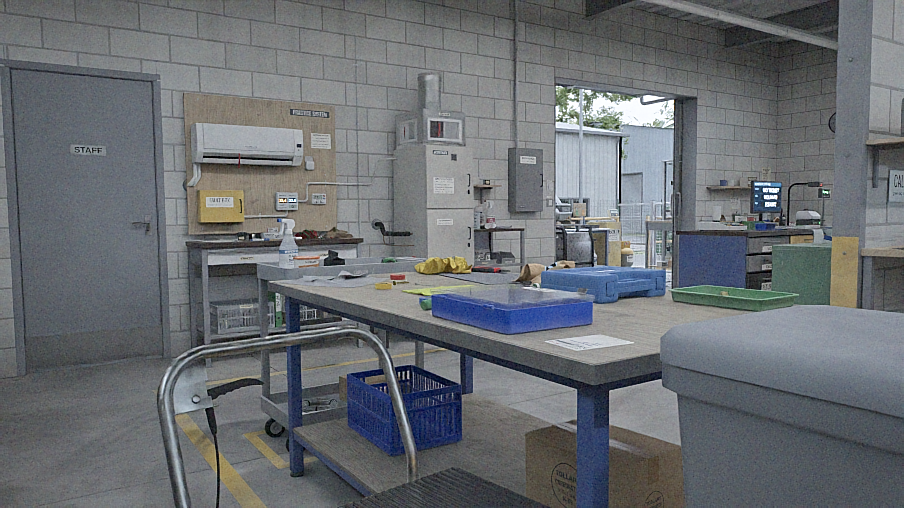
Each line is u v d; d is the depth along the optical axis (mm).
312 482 2602
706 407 1029
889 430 797
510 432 2553
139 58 4690
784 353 911
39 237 4422
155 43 4742
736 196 8744
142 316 4800
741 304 1745
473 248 5605
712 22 8074
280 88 5264
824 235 3128
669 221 8713
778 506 943
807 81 8806
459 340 1495
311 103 5415
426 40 5987
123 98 4658
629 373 1195
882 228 2891
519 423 2661
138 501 2445
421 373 2695
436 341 1689
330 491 2516
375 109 5740
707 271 5334
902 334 934
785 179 9118
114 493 2518
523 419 2712
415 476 1148
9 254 4321
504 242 6610
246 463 2809
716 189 8496
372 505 965
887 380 796
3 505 2422
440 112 5452
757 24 6714
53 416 3501
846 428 839
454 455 2316
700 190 8313
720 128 8476
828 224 8660
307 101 5396
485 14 6338
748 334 989
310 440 2485
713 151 8419
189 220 4877
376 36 5709
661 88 7803
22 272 4378
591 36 7128
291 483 2595
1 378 4333
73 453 2949
